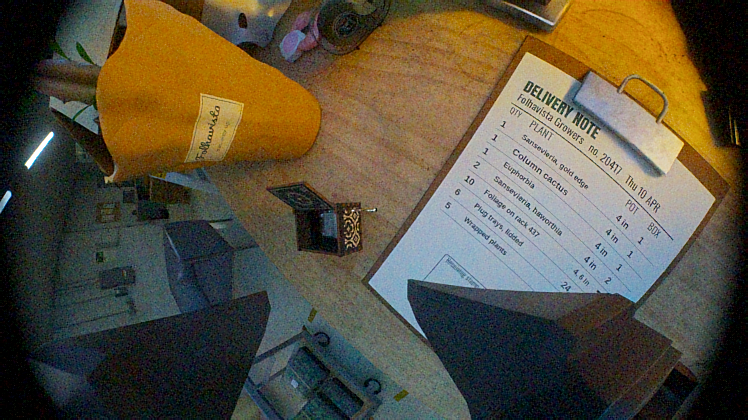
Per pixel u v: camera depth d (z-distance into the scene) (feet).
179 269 5.338
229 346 0.195
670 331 0.304
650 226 0.345
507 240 0.570
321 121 0.889
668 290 0.318
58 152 6.579
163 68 0.317
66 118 0.544
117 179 0.370
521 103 0.507
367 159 0.794
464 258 0.638
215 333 0.178
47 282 4.596
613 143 0.385
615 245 0.404
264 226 1.151
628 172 0.371
